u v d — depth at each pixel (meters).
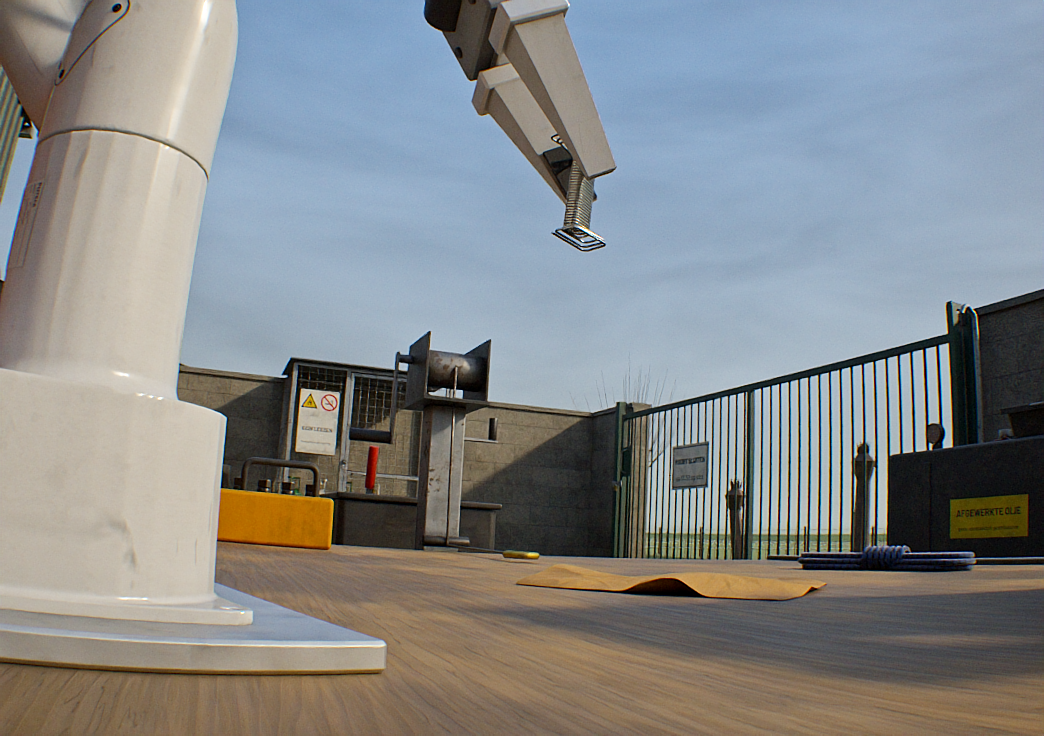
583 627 0.436
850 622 0.467
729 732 0.196
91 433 0.242
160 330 0.289
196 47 0.300
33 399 0.231
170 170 0.292
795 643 0.375
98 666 0.204
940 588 0.762
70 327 0.261
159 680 0.207
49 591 0.226
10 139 7.327
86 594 0.233
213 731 0.165
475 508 2.051
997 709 0.199
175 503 0.266
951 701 0.217
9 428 0.224
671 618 0.498
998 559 1.359
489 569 1.045
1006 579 0.864
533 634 0.396
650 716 0.217
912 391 4.872
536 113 0.408
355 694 0.225
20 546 0.222
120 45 0.280
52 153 0.273
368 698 0.221
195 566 0.275
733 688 0.259
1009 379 4.267
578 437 9.345
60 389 0.237
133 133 0.281
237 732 0.167
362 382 8.357
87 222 0.269
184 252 0.304
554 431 9.245
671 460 7.560
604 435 9.136
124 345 0.273
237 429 7.948
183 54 0.295
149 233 0.284
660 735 0.194
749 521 6.309
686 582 0.691
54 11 0.372
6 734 0.129
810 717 0.211
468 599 0.578
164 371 0.293
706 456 6.992
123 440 0.250
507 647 0.345
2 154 7.221
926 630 0.407
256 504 1.273
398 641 0.341
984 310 4.474
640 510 8.431
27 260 0.265
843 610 0.551
